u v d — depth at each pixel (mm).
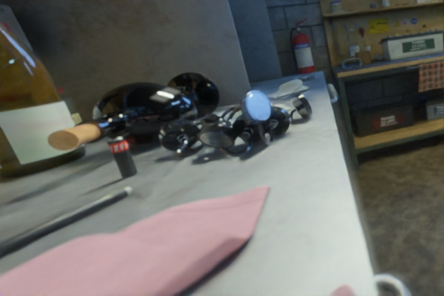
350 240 171
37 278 159
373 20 2518
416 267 1144
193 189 275
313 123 455
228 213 217
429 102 2369
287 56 2413
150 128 437
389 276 234
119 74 691
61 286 156
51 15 643
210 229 199
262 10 1330
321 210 207
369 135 2253
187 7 698
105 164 399
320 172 271
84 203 284
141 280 146
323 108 557
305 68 2307
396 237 1330
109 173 359
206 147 407
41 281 157
